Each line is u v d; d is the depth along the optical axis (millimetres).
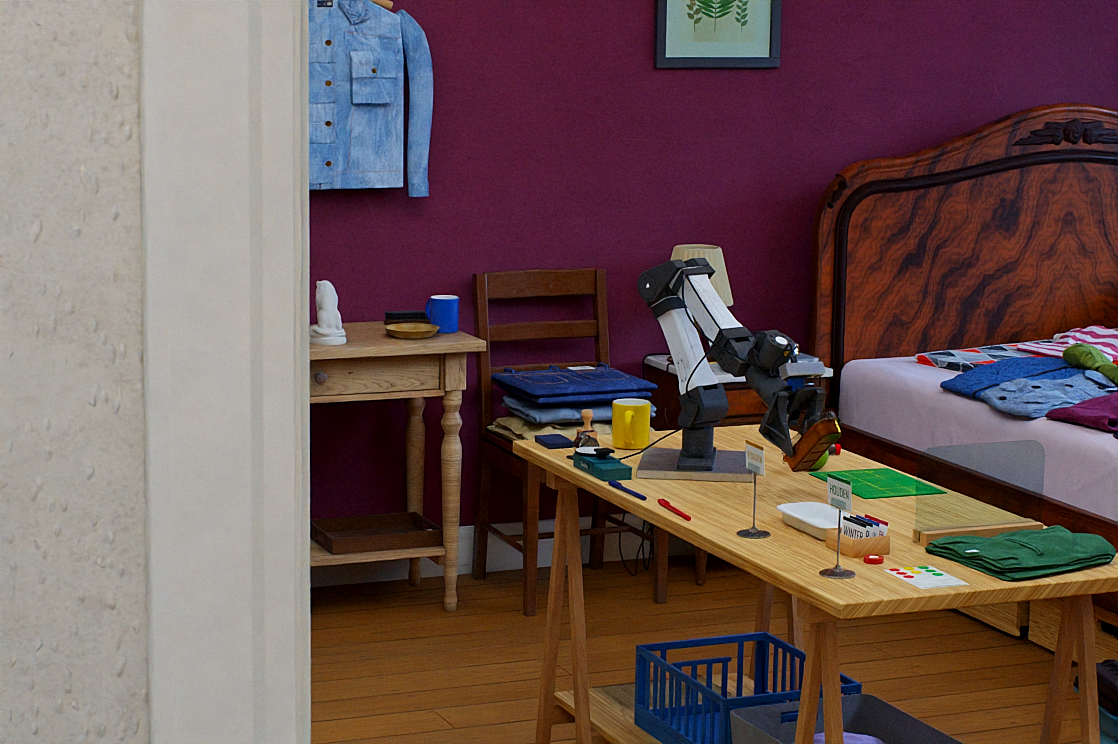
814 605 3890
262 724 1541
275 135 1484
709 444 4786
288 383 1514
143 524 1503
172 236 1462
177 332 1473
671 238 7081
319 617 6501
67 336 1466
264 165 1483
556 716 5158
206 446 1492
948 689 5924
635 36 6933
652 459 4816
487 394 6797
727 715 4589
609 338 7057
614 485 4628
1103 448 5899
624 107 6956
